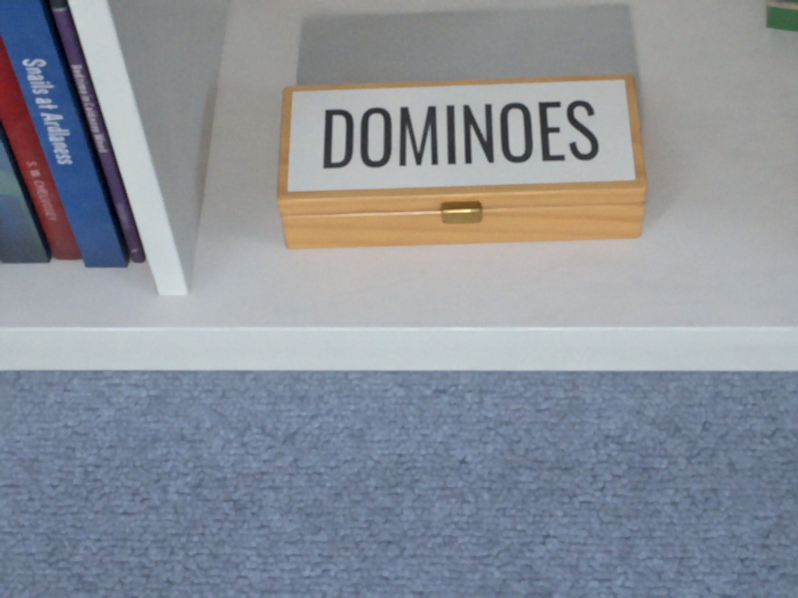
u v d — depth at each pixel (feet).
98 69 2.381
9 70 2.509
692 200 2.932
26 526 2.938
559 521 2.889
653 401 3.024
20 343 2.879
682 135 3.023
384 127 2.875
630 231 2.865
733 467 2.934
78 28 2.311
